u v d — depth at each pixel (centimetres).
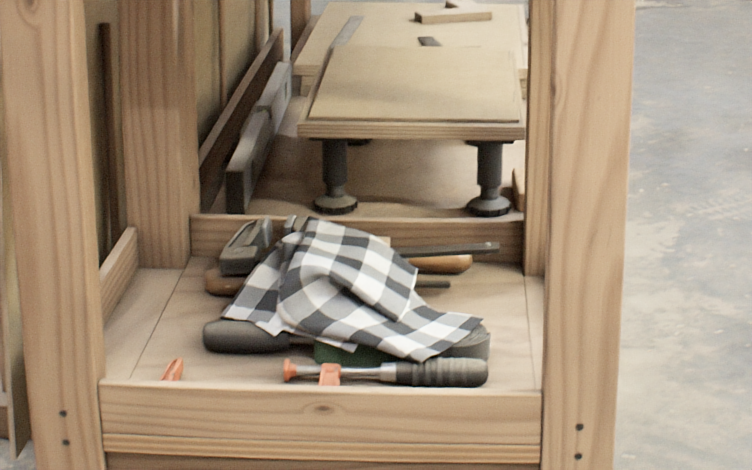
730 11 398.5
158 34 147.8
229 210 182.0
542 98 149.4
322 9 393.2
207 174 225.5
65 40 108.4
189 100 170.3
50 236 111.8
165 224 152.1
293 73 257.1
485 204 183.5
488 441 115.8
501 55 211.8
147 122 149.8
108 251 177.8
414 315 134.1
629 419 160.3
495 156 182.5
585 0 108.0
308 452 116.0
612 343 113.8
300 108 233.8
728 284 200.9
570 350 113.9
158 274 151.3
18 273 112.4
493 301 146.2
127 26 147.6
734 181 247.7
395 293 132.8
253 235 149.5
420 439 115.8
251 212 183.2
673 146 268.6
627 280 202.4
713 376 171.4
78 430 115.4
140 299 144.4
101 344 116.5
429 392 115.1
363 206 186.5
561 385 114.6
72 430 115.4
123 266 145.5
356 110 182.5
